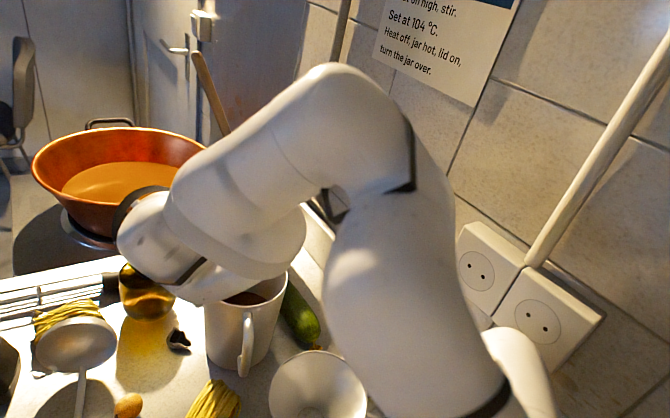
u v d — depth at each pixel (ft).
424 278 0.605
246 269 1.060
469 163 1.587
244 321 1.518
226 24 3.328
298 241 1.094
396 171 0.834
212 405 1.543
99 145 3.321
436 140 1.705
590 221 1.253
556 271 1.368
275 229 1.030
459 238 1.548
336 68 0.819
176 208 1.021
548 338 1.311
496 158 1.486
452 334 0.605
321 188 0.919
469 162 1.586
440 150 1.696
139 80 6.770
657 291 1.137
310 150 0.818
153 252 1.094
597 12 1.147
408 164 0.838
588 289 1.294
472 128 1.549
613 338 1.253
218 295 1.172
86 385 1.606
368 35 1.946
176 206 1.019
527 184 1.403
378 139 0.809
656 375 1.172
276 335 2.038
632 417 1.245
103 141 3.341
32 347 1.685
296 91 0.824
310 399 1.736
